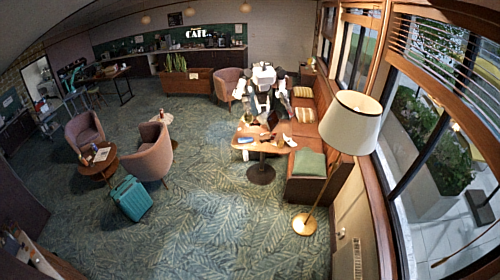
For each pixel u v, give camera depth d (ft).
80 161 7.092
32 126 11.463
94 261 4.857
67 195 7.025
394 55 3.234
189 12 13.784
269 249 5.829
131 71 18.722
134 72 18.747
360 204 4.411
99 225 6.105
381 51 3.676
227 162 9.062
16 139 9.475
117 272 4.754
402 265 2.347
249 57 17.531
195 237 6.172
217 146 9.958
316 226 6.326
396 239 2.810
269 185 7.978
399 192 3.307
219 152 9.604
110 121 12.340
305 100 10.802
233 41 15.906
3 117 8.189
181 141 10.322
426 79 2.219
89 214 6.427
